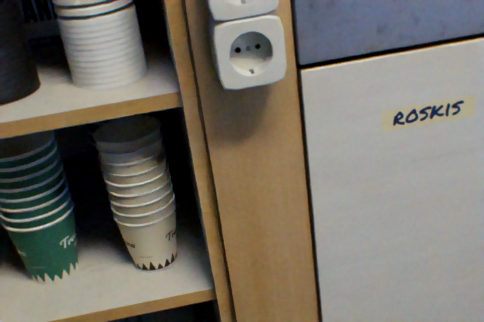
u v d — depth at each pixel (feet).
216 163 2.459
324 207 2.585
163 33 3.011
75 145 4.014
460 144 2.554
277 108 2.399
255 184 2.523
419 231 2.706
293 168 2.518
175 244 2.954
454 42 2.383
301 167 2.521
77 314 2.758
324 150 2.474
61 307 2.810
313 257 2.762
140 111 2.407
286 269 2.719
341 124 2.438
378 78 2.380
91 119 2.392
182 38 2.274
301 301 2.804
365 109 2.426
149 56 2.760
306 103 2.380
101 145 2.656
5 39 2.409
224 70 2.150
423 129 2.500
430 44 2.395
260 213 2.583
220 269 2.717
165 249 2.895
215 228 2.627
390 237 2.697
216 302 3.010
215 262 2.698
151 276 2.919
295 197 2.575
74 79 2.536
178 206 3.395
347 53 2.320
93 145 3.177
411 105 2.448
